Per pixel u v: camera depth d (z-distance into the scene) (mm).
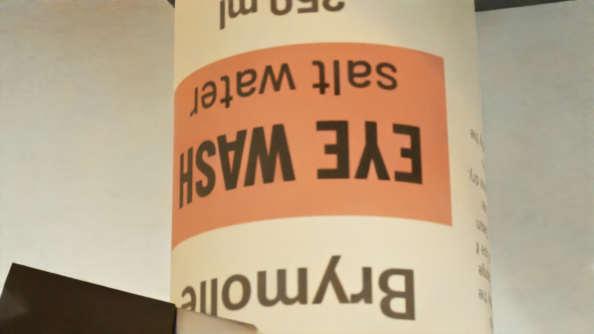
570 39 336
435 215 236
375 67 243
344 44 244
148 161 365
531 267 319
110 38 383
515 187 328
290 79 243
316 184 235
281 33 247
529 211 324
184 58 264
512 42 341
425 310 229
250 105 245
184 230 250
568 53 335
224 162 245
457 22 256
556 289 315
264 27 249
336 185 234
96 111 376
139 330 74
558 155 327
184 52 265
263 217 236
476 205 246
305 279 229
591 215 318
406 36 247
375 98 240
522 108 334
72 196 369
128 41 380
